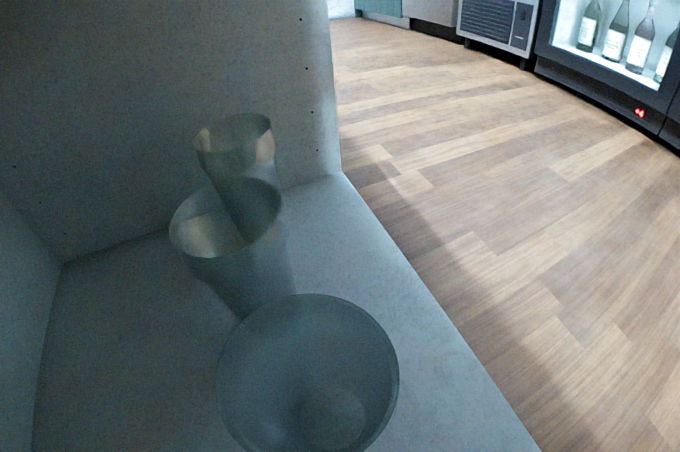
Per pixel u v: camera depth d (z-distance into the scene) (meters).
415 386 0.244
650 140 0.700
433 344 0.273
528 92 0.961
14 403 0.184
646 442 0.200
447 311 0.396
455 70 1.141
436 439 0.206
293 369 0.265
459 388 0.237
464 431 0.207
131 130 0.322
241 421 0.227
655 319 0.316
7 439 0.152
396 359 0.266
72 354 0.266
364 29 1.872
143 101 0.309
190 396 0.243
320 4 0.323
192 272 0.359
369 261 0.357
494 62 1.236
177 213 0.421
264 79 0.357
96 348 0.275
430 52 1.359
